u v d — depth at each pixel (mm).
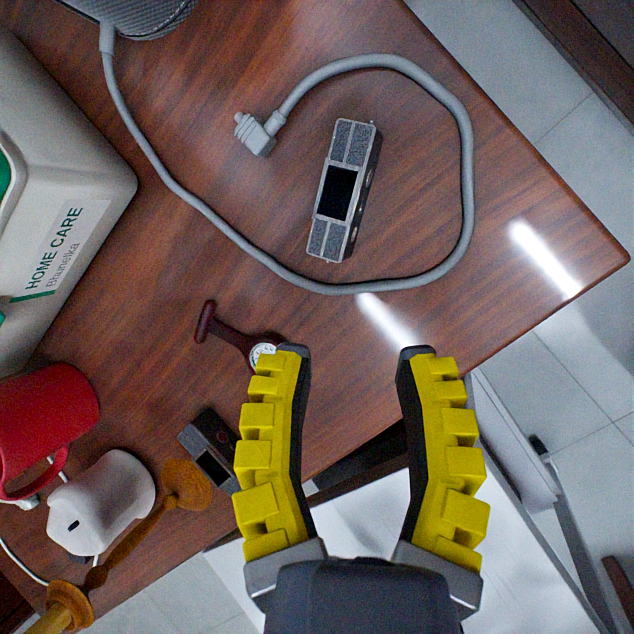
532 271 245
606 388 895
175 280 332
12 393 340
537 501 792
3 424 318
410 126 245
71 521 360
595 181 801
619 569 948
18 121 247
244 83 271
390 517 493
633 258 815
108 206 305
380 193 262
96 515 340
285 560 102
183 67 281
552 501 782
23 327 356
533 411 960
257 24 258
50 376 374
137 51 289
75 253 322
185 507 388
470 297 261
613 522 969
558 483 818
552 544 1034
